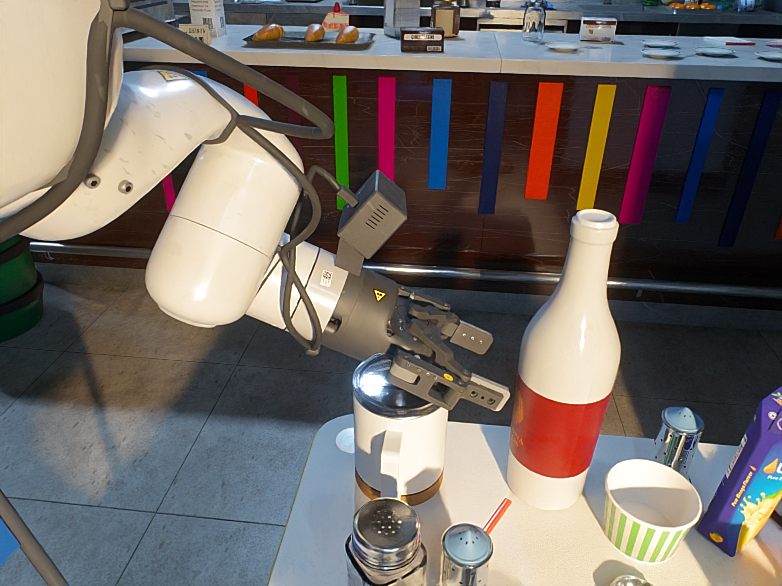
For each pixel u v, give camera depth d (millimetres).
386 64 1785
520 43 2014
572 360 479
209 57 174
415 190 2079
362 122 1984
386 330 488
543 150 1956
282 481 1563
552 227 2090
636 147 1919
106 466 1601
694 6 3198
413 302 581
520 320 2244
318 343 479
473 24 3324
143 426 1734
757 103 1821
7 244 1982
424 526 552
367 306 485
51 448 1655
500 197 2057
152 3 2040
